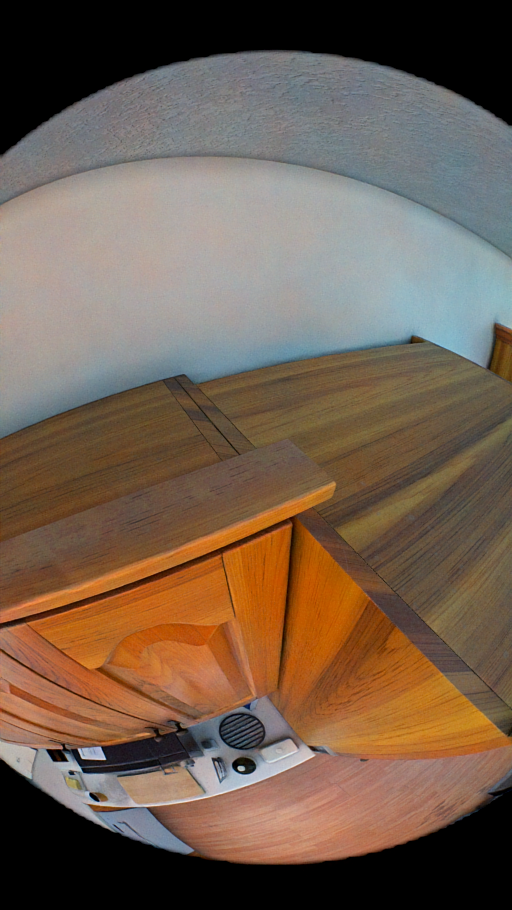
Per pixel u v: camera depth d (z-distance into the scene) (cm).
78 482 27.8
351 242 49.0
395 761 115.9
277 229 41.4
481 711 11.0
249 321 49.0
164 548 14.8
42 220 21.9
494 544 22.1
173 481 18.6
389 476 29.3
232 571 24.4
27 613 11.3
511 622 15.9
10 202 16.0
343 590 22.2
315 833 65.4
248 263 42.9
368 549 22.7
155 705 36.1
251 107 13.1
